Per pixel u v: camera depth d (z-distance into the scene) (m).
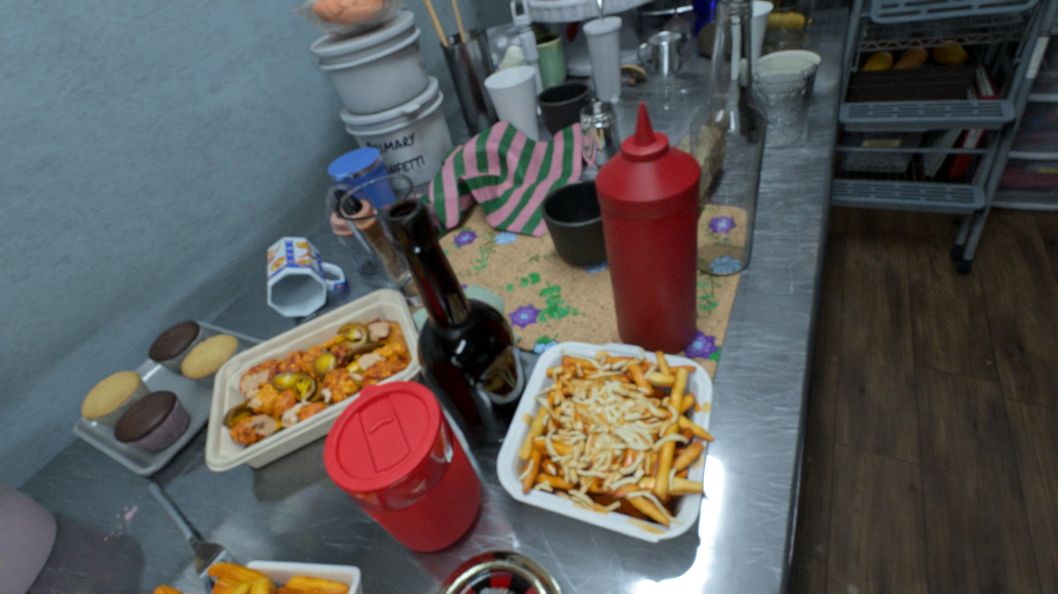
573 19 0.942
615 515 0.331
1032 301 1.416
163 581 0.418
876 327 1.474
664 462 0.336
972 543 1.033
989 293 1.469
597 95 0.964
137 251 0.690
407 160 0.835
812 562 1.075
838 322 1.519
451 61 0.868
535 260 0.621
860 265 1.668
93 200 0.638
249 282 0.842
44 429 0.630
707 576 0.327
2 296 0.577
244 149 0.800
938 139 1.647
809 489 1.186
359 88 0.759
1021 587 0.964
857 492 1.156
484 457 0.434
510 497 0.400
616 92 0.938
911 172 1.963
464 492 0.361
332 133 0.943
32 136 0.578
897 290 1.556
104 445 0.539
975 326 1.400
